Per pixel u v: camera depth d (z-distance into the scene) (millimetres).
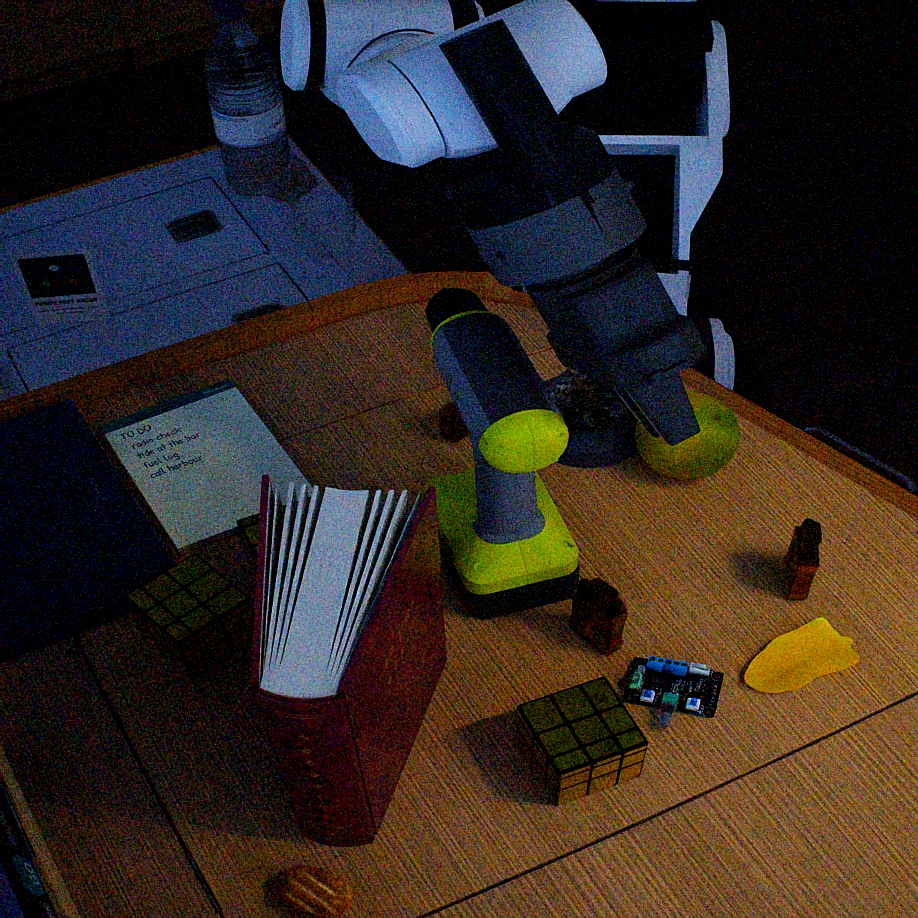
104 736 882
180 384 1097
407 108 712
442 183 2475
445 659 911
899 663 906
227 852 826
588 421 1021
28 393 1069
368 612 699
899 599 941
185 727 886
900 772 851
